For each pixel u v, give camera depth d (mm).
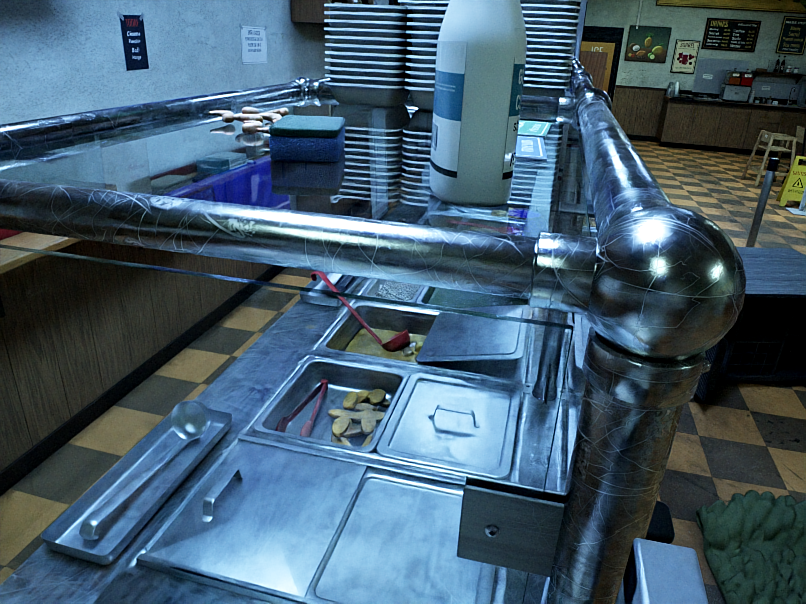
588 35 10012
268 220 319
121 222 337
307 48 4403
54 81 2228
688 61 11046
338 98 1037
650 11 10898
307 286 1851
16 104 2081
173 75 2925
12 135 571
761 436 2781
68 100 2308
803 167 7015
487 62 387
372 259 306
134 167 2502
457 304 1928
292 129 545
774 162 4458
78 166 2411
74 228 347
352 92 1020
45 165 2247
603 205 387
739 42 10712
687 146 11087
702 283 252
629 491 311
